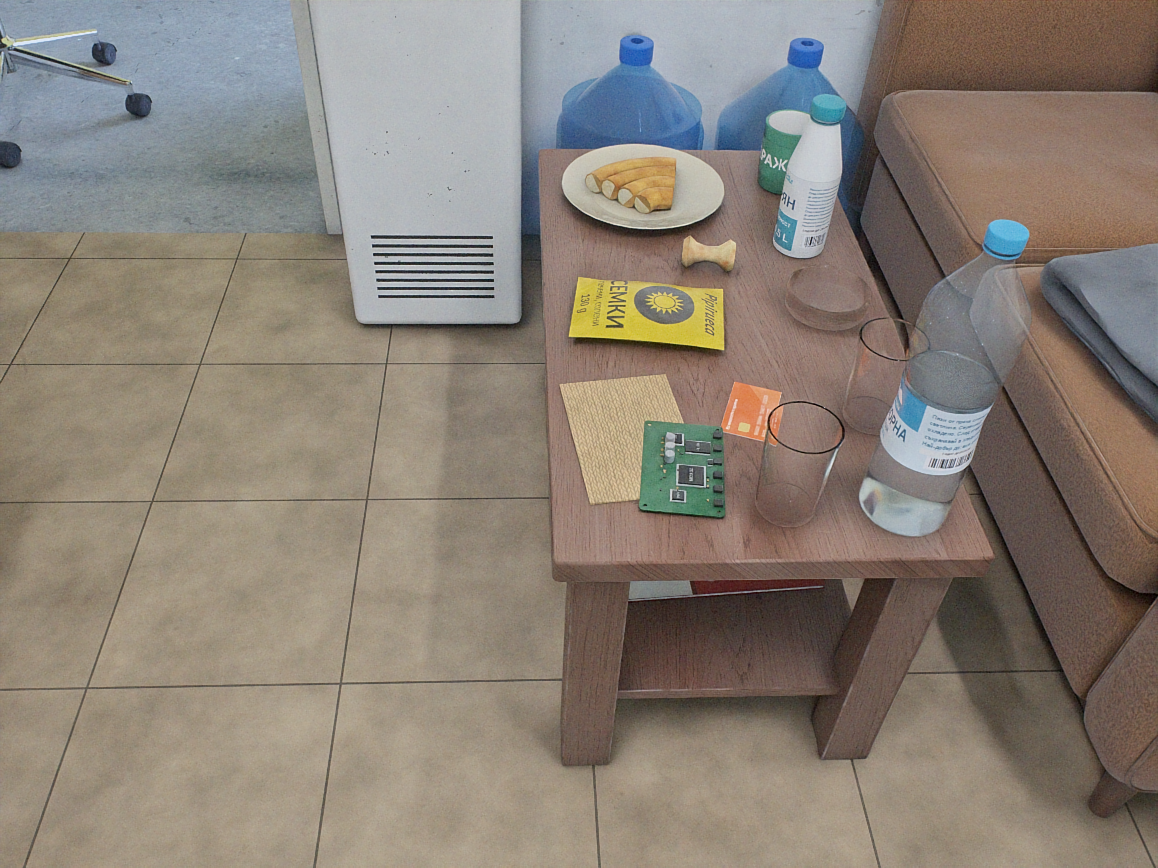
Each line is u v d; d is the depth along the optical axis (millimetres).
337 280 1982
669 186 1390
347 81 1529
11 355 1788
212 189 2212
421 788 1229
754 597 1281
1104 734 1091
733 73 1893
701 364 1160
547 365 1150
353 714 1299
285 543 1499
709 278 1284
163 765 1240
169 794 1214
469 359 1820
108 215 2124
